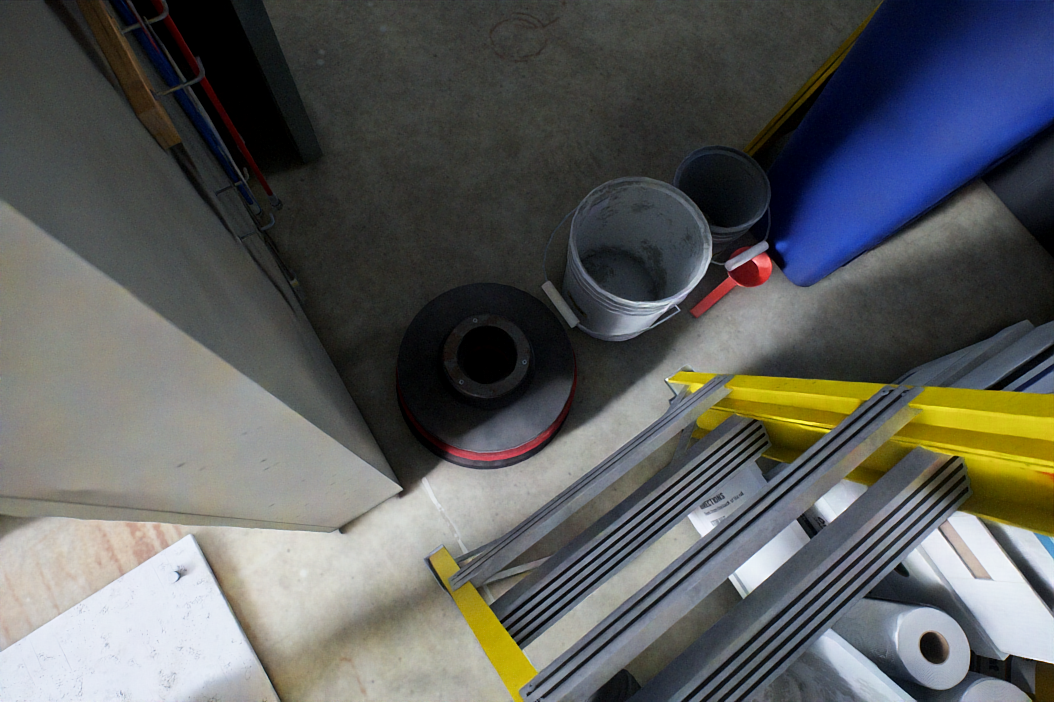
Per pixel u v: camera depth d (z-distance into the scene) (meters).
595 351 1.170
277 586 1.014
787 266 1.215
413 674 0.986
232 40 1.240
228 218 0.746
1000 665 0.890
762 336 1.198
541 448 1.064
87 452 0.312
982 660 0.924
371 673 0.984
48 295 0.202
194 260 0.382
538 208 1.256
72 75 0.339
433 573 0.905
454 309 1.068
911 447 0.592
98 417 0.288
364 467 0.724
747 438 0.879
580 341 1.174
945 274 1.262
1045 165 1.205
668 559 1.062
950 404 0.521
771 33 1.430
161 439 0.347
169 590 0.992
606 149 1.309
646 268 1.221
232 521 0.596
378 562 1.034
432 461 1.090
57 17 0.394
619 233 1.163
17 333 0.210
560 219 1.251
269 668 0.978
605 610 1.031
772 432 0.878
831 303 1.228
